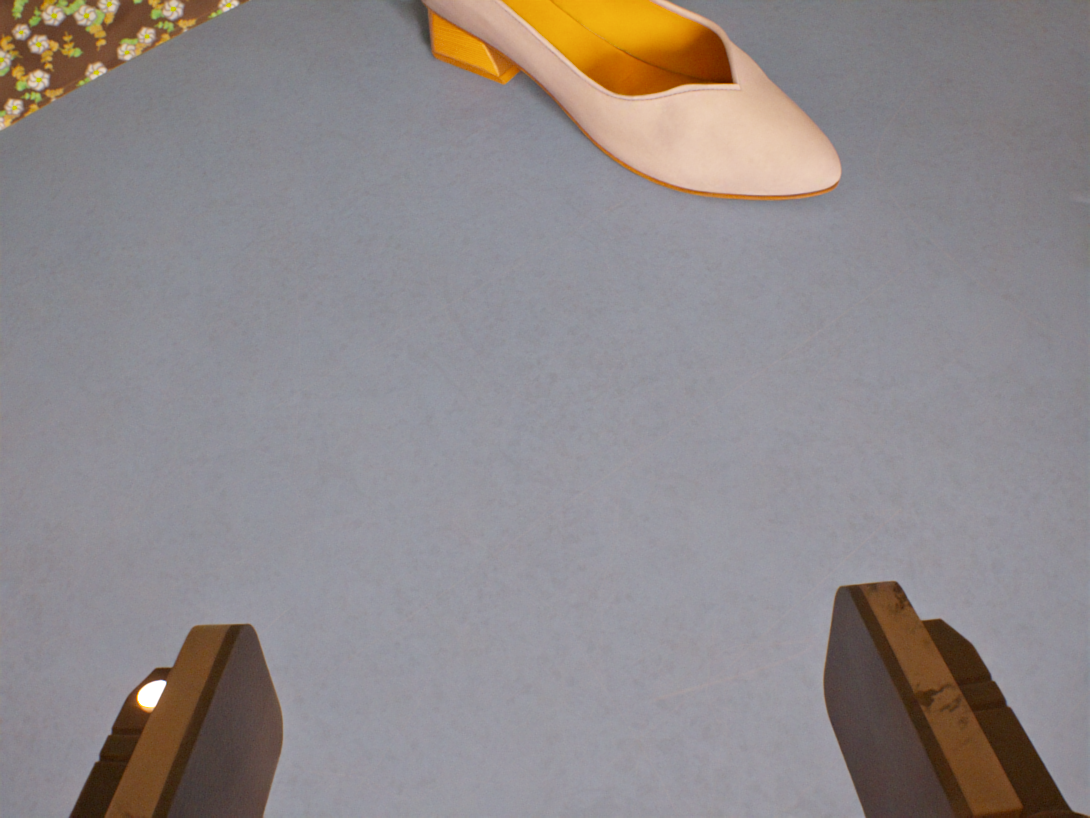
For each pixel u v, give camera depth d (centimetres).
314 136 44.4
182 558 32.8
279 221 41.4
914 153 39.4
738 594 29.8
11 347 39.5
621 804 26.7
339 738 28.7
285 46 48.9
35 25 45.6
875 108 41.2
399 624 30.6
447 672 29.5
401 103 44.9
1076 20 43.6
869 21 44.7
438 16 43.3
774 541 30.6
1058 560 28.9
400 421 34.9
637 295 36.8
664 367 34.8
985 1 44.9
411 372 36.0
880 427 32.4
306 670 30.0
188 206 42.8
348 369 36.5
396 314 37.7
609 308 36.6
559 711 28.4
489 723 28.4
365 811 27.3
